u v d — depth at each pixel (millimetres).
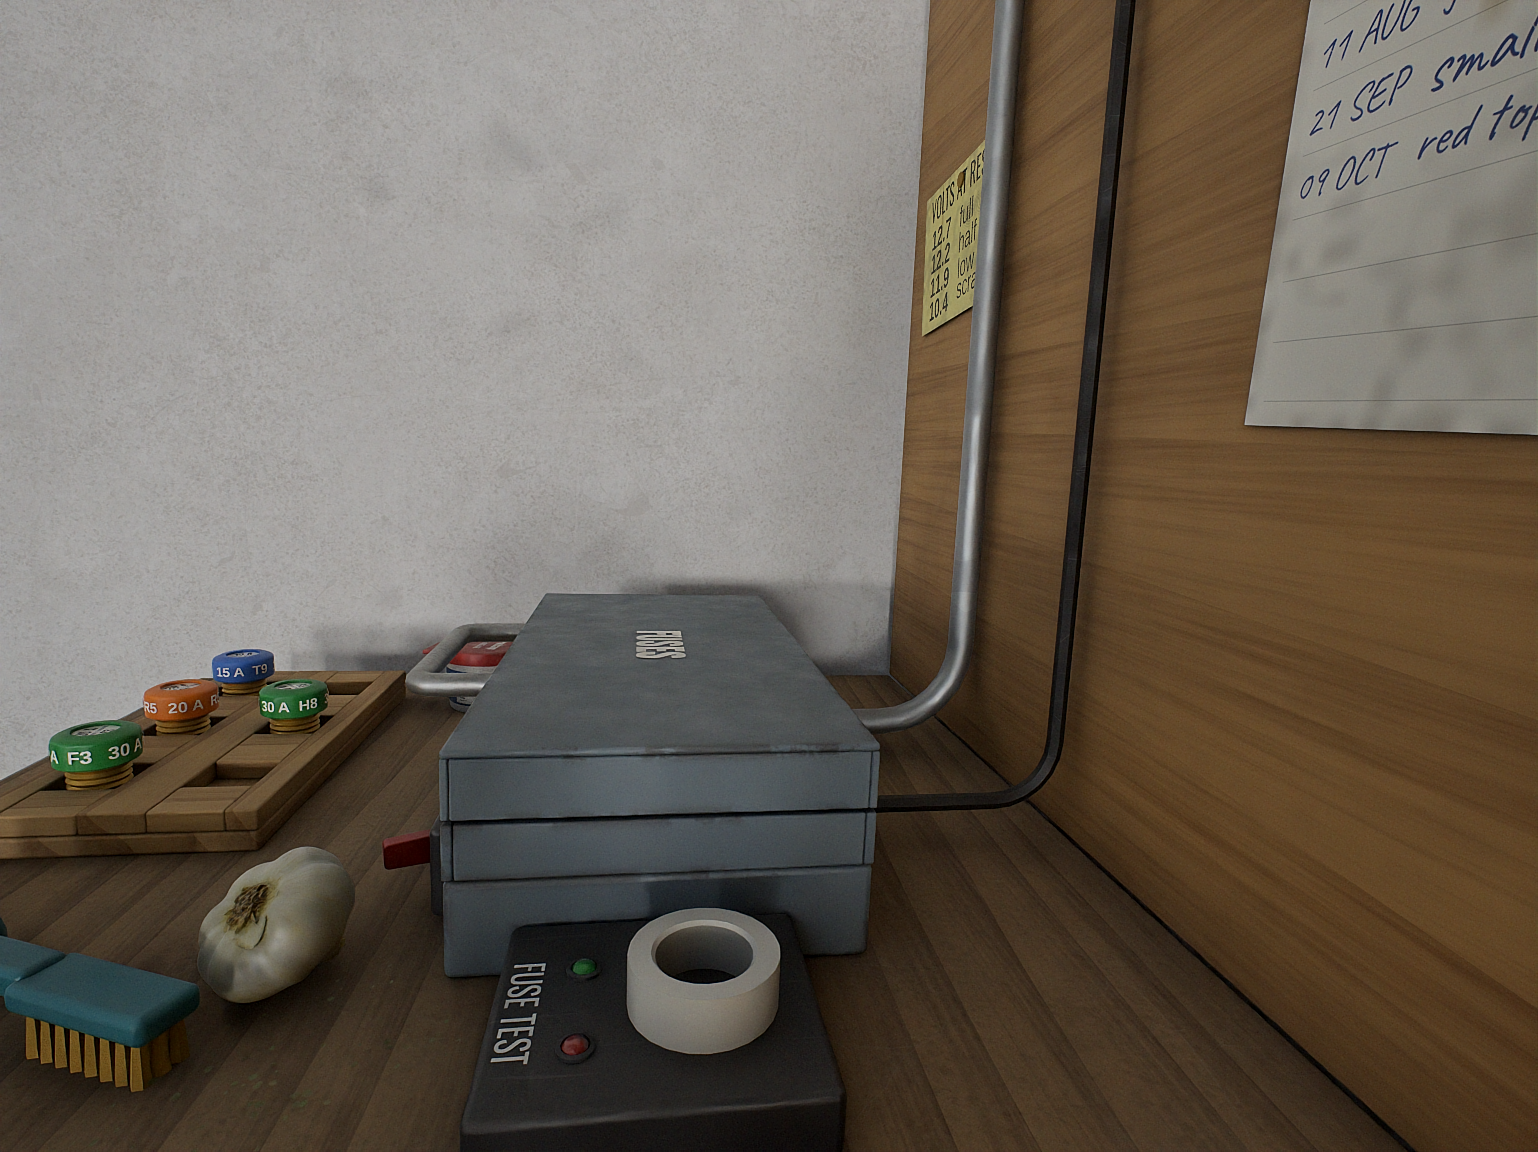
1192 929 312
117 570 612
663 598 555
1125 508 359
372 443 626
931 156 611
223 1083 231
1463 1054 209
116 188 576
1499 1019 201
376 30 586
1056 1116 230
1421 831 222
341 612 640
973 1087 240
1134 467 353
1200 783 309
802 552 690
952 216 561
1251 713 284
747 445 669
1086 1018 272
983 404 485
